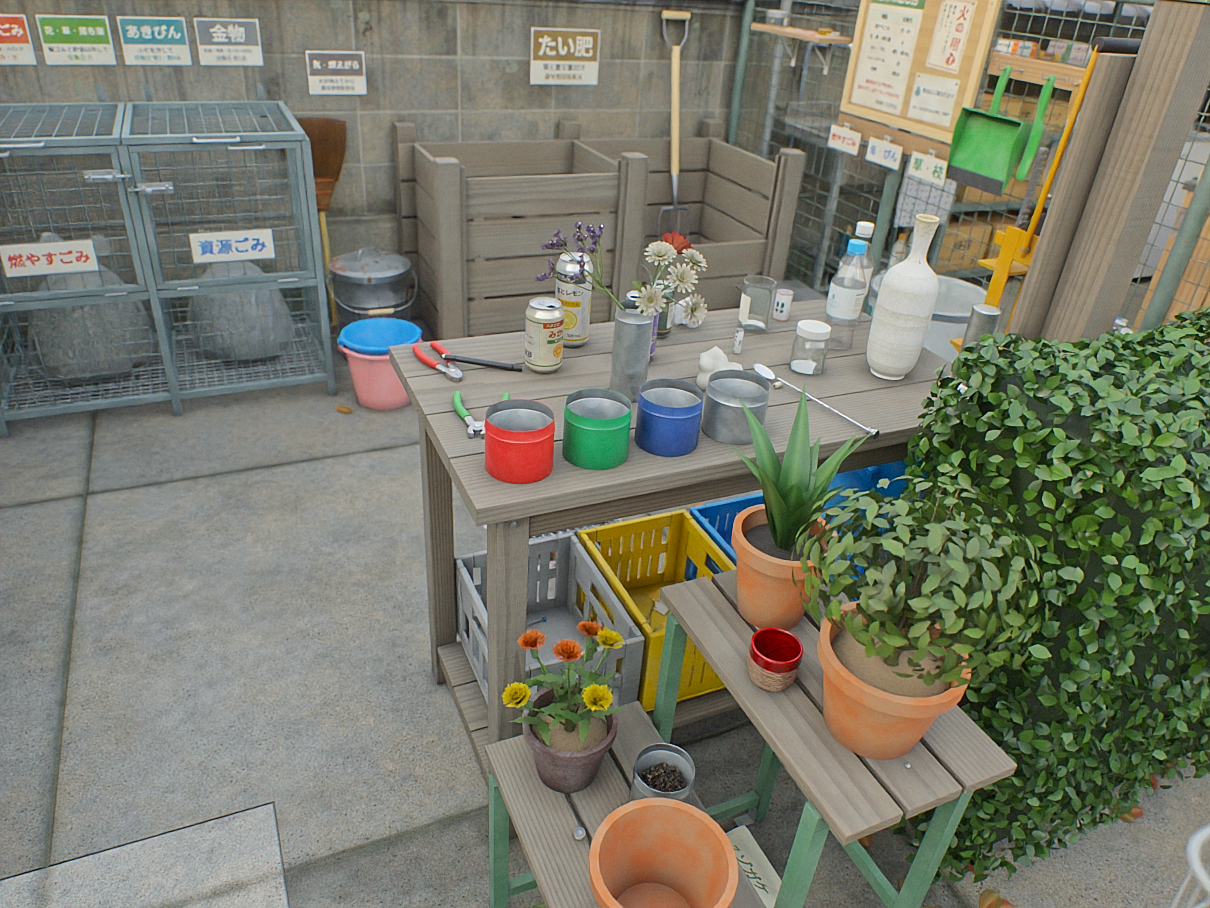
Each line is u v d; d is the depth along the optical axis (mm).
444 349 1528
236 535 2337
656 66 3688
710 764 1788
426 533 1733
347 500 2515
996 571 850
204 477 2574
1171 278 2206
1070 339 1659
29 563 2178
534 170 3579
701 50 3735
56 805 1597
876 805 992
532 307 1445
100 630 1995
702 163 3885
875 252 3195
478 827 1624
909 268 1478
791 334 1735
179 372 2965
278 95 3152
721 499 2655
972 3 2592
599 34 3516
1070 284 1640
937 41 2740
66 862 1502
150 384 2874
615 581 1748
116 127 2501
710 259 3472
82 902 1443
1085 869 1629
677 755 1219
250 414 2908
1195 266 3229
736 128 3916
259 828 1589
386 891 1502
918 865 1233
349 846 1571
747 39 3718
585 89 3614
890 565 903
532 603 1935
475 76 3405
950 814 1154
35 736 1727
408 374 1463
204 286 2703
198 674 1901
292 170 3097
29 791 1618
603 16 3490
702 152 3857
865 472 1993
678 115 3707
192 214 3235
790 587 1178
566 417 1228
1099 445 1029
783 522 1162
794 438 1199
